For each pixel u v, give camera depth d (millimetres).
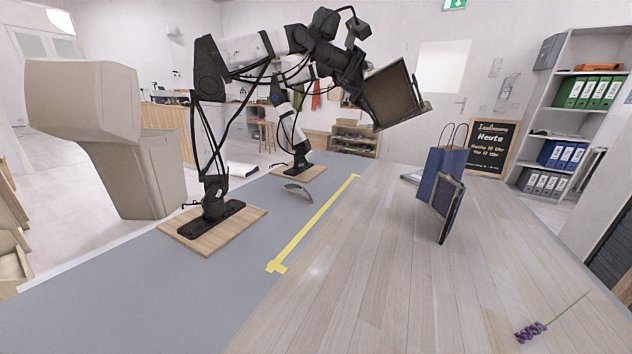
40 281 396
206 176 508
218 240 507
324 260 471
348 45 531
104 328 321
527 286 422
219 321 338
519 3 2191
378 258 483
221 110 476
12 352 285
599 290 417
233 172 2763
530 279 439
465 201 772
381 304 375
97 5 2800
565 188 2235
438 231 590
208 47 409
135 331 319
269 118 4046
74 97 1166
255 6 3869
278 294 387
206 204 545
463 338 325
